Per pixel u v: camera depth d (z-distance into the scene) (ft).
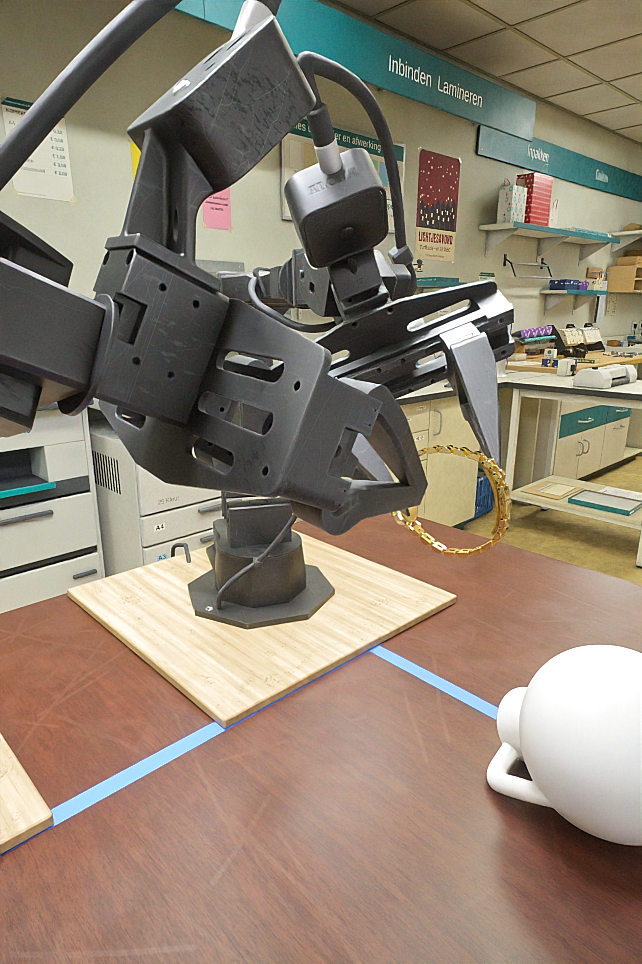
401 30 10.642
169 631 2.609
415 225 12.078
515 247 14.764
